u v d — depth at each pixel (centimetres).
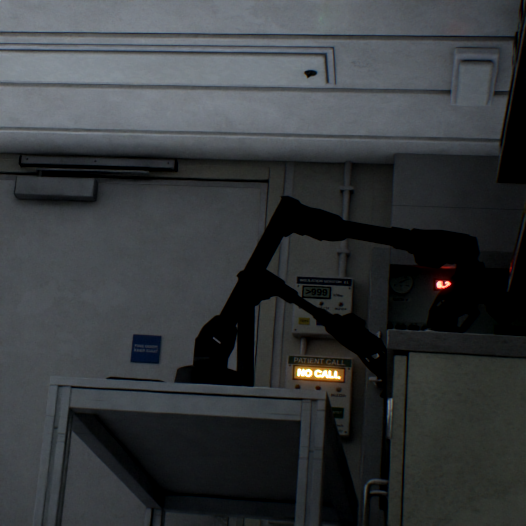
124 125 449.9
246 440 286.4
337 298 438.2
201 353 279.2
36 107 445.1
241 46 393.2
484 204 434.6
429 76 397.0
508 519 196.6
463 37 377.9
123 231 463.8
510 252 428.3
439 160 442.0
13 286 464.8
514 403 201.6
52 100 439.1
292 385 432.4
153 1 376.4
